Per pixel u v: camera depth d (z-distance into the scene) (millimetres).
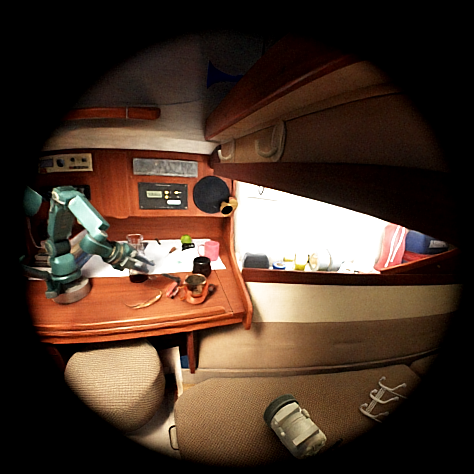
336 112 232
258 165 428
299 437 482
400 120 159
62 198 477
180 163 939
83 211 481
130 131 672
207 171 1012
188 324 685
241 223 1117
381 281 967
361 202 197
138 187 926
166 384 834
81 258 927
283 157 358
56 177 780
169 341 972
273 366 873
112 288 773
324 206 1050
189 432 597
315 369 886
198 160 974
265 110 338
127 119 610
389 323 956
